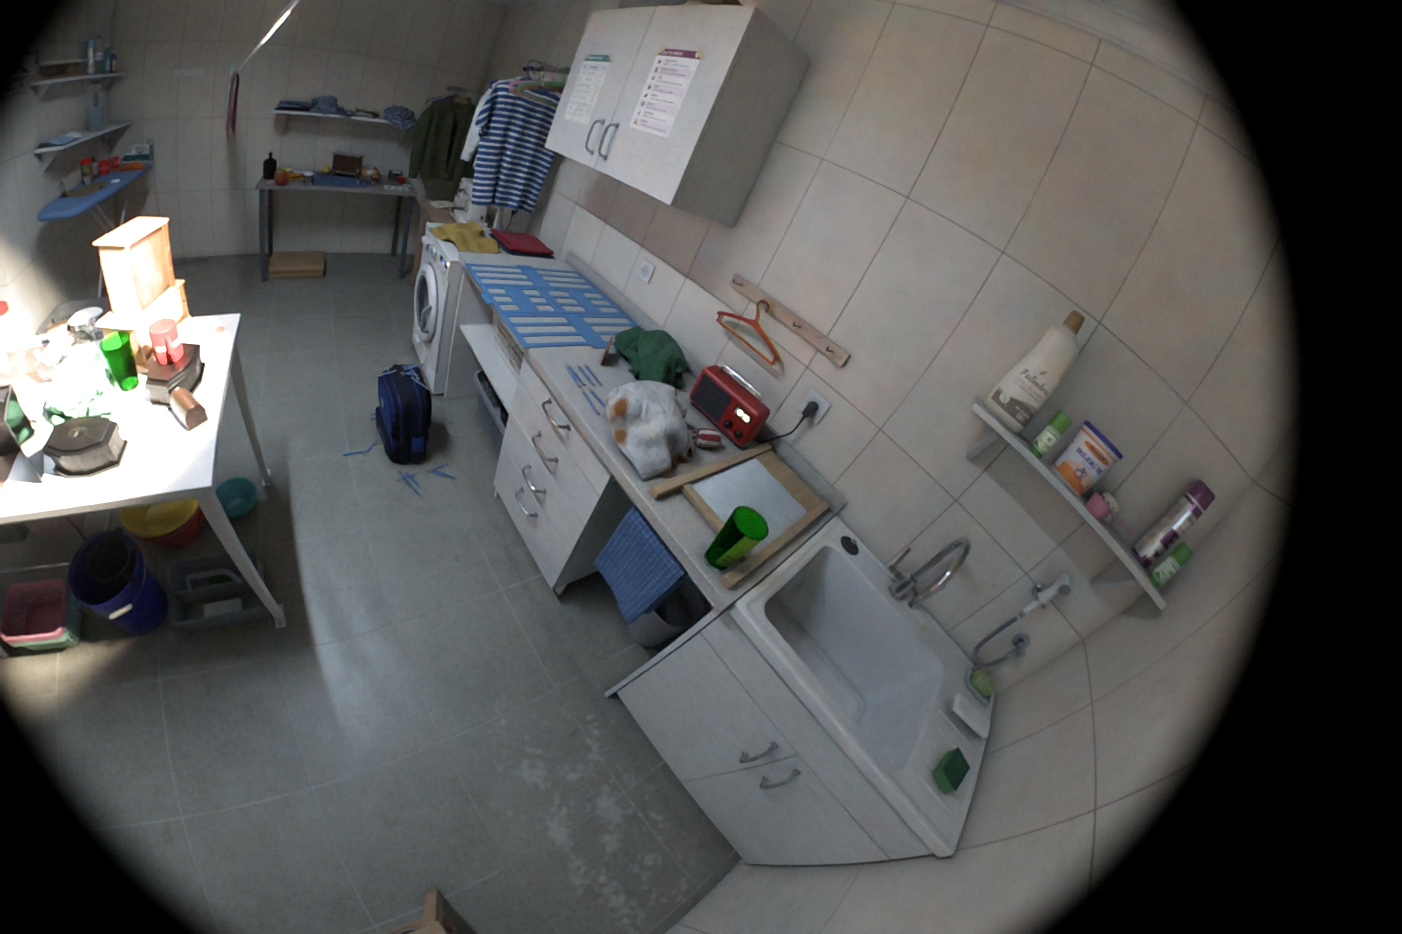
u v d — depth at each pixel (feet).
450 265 5.885
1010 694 2.186
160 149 5.359
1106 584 1.645
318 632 3.490
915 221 2.902
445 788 2.789
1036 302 2.211
